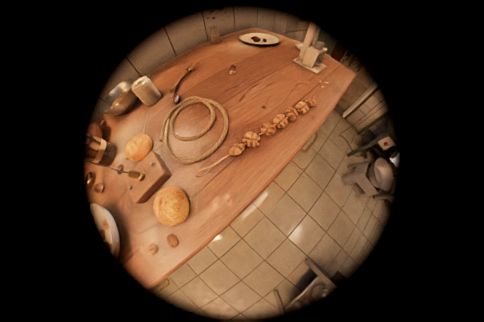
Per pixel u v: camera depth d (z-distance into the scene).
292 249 0.849
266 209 0.970
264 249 0.864
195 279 0.782
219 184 0.209
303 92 0.277
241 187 0.206
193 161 0.215
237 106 0.264
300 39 0.832
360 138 1.156
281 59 0.336
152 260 0.164
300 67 0.319
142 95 0.238
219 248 0.878
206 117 0.257
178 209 0.168
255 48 0.368
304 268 0.782
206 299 0.713
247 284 0.765
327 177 1.030
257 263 0.827
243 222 0.944
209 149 0.231
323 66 0.316
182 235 0.181
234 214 0.192
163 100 0.288
